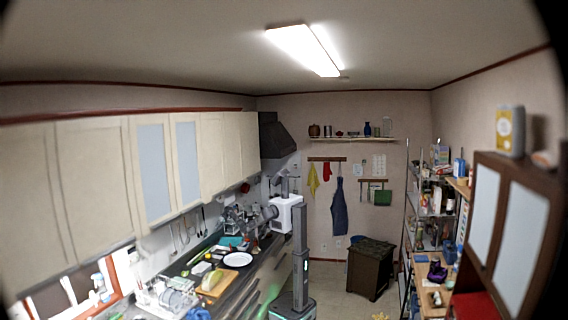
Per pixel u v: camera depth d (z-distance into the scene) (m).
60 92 1.218
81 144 1.099
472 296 1.119
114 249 1.233
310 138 3.649
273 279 2.923
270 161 4.088
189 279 2.119
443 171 2.105
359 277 2.986
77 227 1.047
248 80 2.407
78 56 0.909
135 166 1.460
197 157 2.079
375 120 3.488
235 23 0.899
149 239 1.972
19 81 0.920
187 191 1.959
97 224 1.180
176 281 2.024
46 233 0.872
